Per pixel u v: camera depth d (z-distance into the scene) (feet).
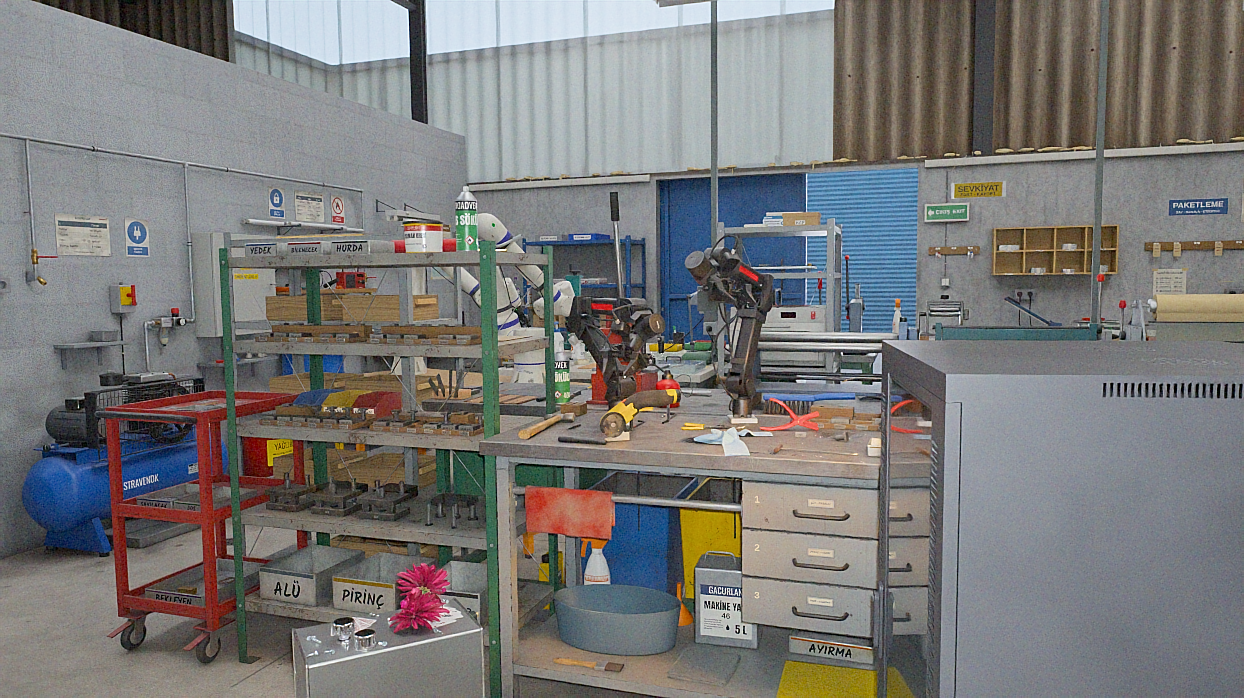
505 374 15.413
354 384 11.070
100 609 11.043
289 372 18.168
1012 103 21.407
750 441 7.495
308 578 9.169
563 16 25.307
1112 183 20.732
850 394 8.770
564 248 25.606
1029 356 3.887
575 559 9.333
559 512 7.662
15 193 13.240
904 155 22.488
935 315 15.532
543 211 25.733
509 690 7.922
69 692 8.794
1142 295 20.715
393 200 22.823
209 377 16.951
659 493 11.243
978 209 21.763
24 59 13.340
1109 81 20.767
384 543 12.041
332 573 9.400
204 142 16.736
